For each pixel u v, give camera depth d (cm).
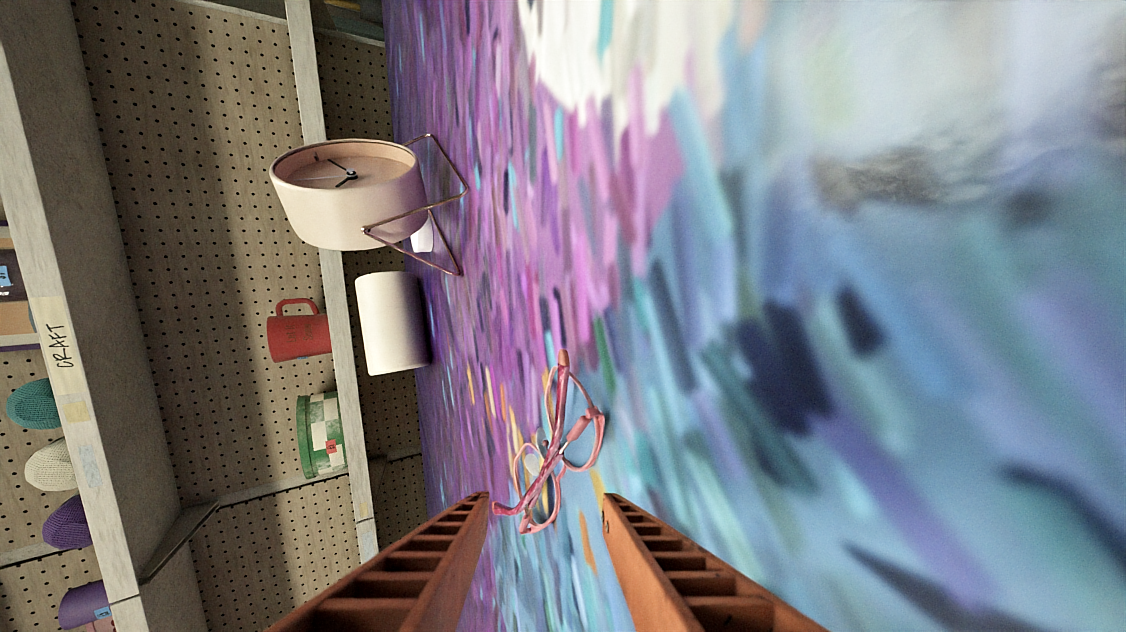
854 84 7.3
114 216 70.4
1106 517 5.4
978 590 6.6
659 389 13.0
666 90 11.3
